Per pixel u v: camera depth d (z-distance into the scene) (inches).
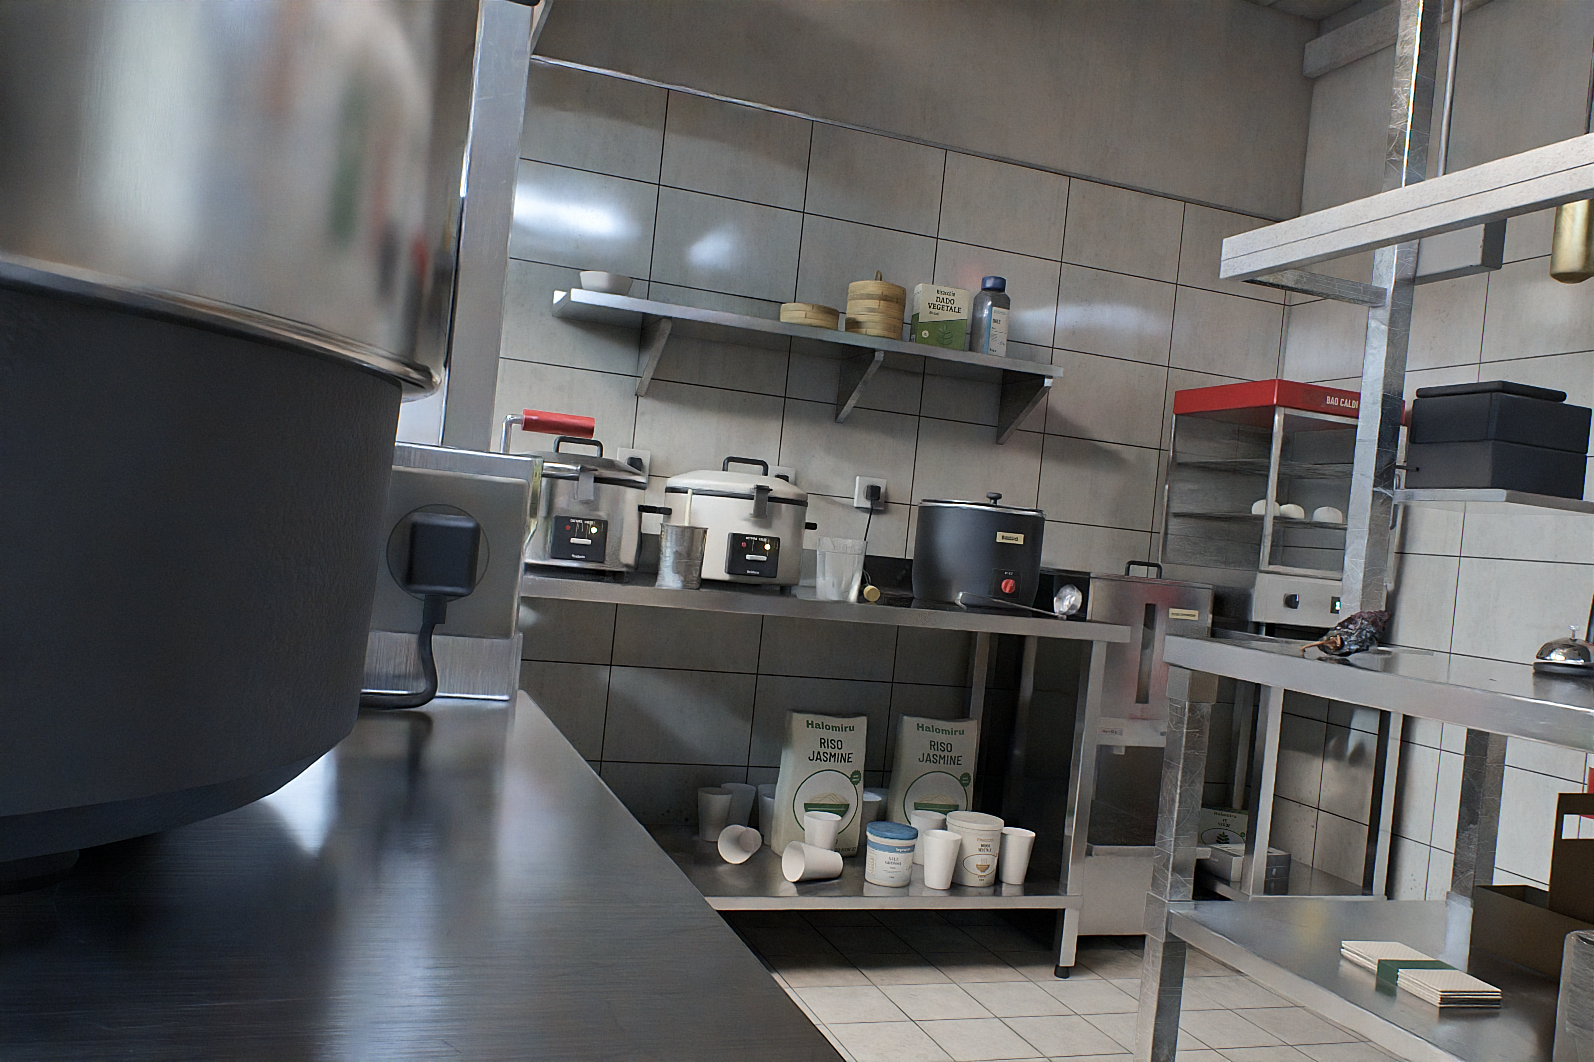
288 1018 9.55
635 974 11.21
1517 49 127.14
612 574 114.97
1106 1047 101.99
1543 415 65.44
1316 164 152.97
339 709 14.48
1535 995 57.26
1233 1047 104.83
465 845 14.86
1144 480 148.83
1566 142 48.23
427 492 25.11
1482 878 72.84
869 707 138.20
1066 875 117.82
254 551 12.16
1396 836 131.96
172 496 11.19
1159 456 149.47
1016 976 117.07
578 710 127.62
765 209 132.21
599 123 126.18
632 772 129.68
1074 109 144.10
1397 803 132.25
